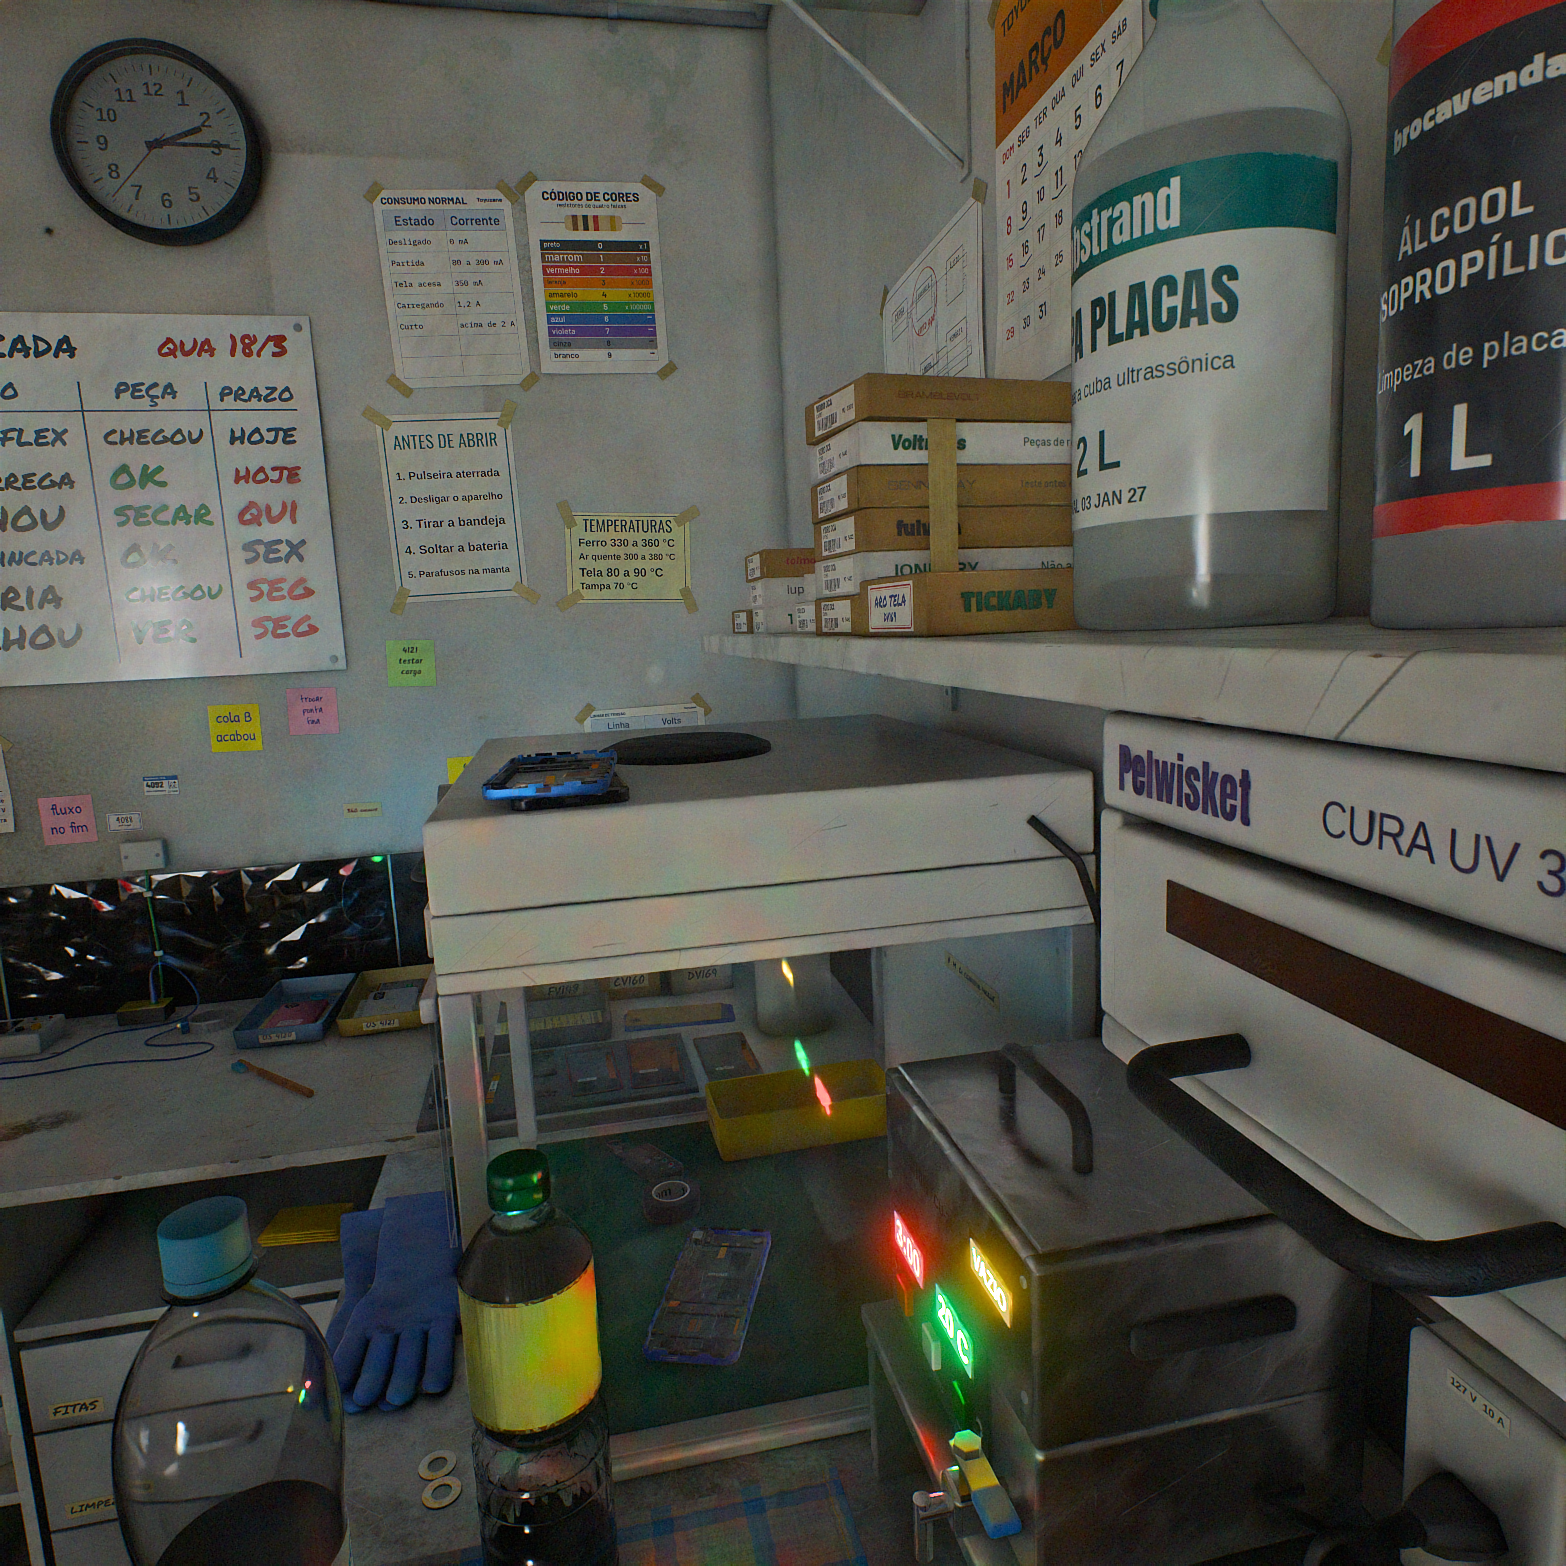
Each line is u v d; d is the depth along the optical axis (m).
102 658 1.619
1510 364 0.262
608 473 1.745
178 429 1.597
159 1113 1.318
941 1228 0.560
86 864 1.660
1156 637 0.328
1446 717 0.177
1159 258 0.383
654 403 1.745
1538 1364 0.174
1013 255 0.870
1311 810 0.218
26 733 1.616
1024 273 0.854
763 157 1.727
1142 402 0.395
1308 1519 0.474
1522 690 0.162
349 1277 0.955
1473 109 0.262
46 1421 1.210
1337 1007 0.208
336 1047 1.506
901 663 0.462
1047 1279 0.444
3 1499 1.226
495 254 1.661
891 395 0.589
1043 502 0.629
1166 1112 0.212
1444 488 0.278
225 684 1.666
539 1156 0.594
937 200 1.035
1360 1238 0.164
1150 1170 0.508
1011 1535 0.493
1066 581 0.497
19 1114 1.333
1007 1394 0.484
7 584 1.578
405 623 1.710
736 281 1.745
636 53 1.666
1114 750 0.296
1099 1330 0.453
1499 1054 0.171
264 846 1.712
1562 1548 0.393
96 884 1.661
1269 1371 0.476
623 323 1.715
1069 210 0.776
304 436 1.635
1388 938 0.194
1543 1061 0.163
